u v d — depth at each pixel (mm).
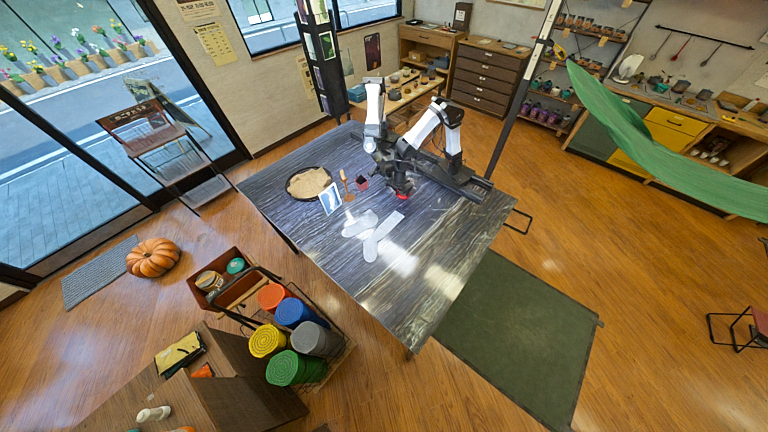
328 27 1344
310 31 1276
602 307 1615
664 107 1953
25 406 1174
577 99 2639
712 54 1833
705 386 1294
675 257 1872
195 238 1949
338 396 1293
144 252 1649
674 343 1454
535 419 1226
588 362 1399
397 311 815
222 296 1098
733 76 1845
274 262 1820
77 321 1490
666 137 2059
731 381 1303
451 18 3086
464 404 1275
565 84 2762
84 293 1611
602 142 2447
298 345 945
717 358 1387
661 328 1516
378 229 1020
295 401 1208
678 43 1948
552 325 1538
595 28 2084
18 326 1446
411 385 1333
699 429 1167
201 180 2180
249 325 1380
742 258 1863
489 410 1257
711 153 2028
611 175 2531
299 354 956
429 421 1227
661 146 1343
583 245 1946
